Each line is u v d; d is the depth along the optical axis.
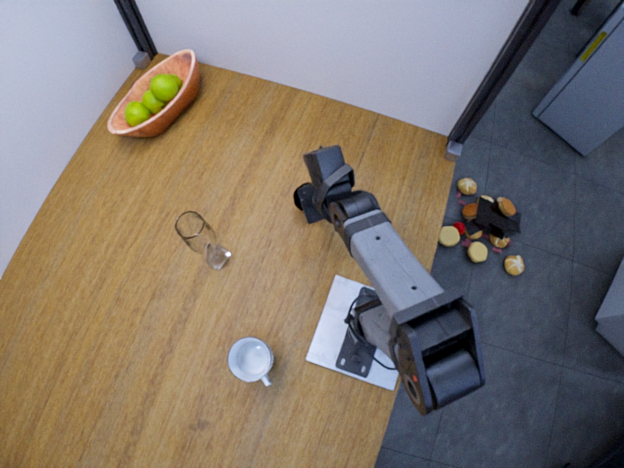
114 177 0.859
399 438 1.444
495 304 1.657
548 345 1.592
